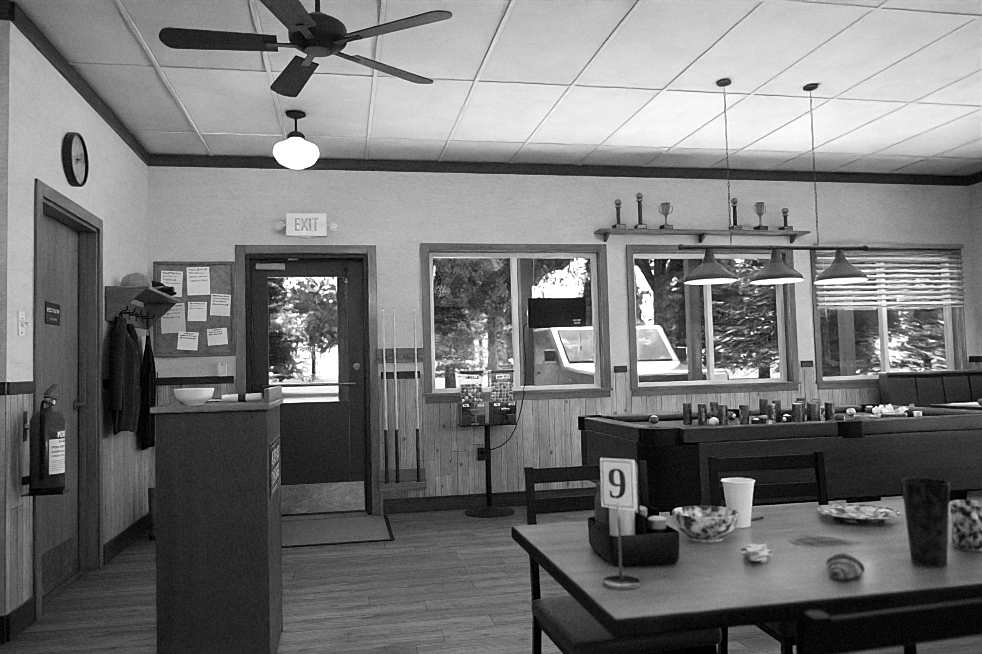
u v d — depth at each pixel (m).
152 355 5.734
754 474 3.943
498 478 6.376
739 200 6.941
